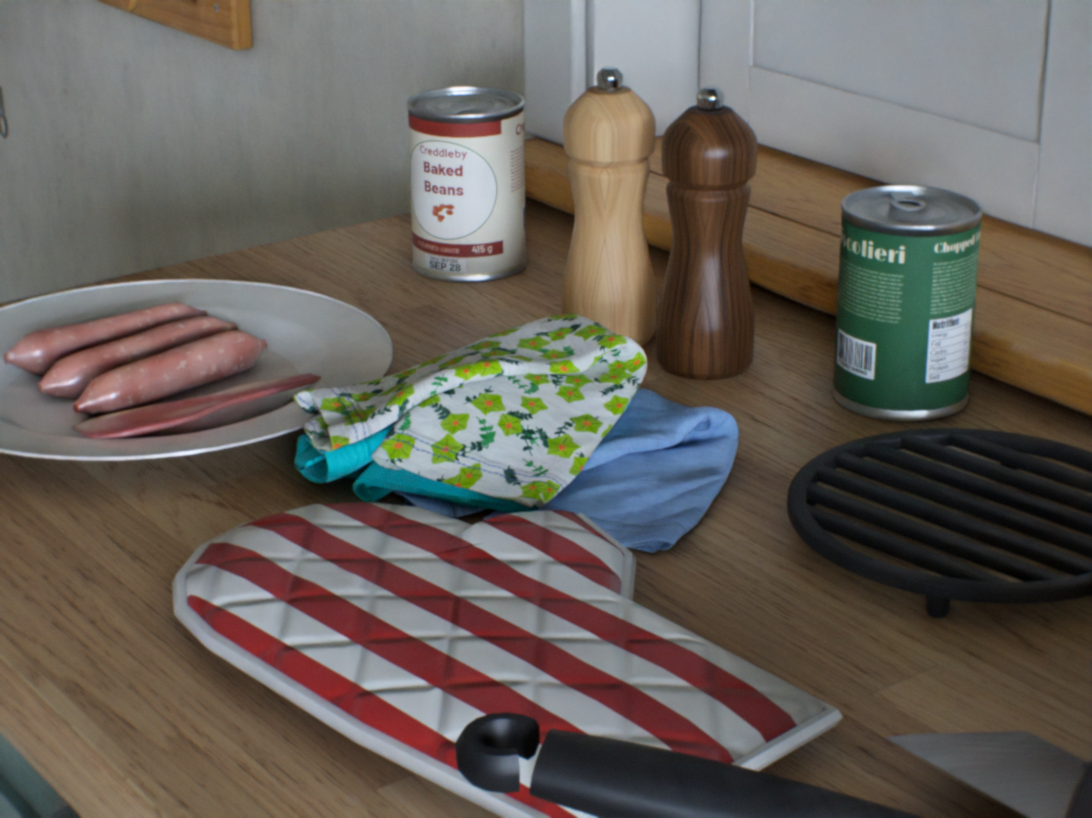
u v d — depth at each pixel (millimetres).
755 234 1308
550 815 738
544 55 1490
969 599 900
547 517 947
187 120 2011
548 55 1486
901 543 940
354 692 811
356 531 934
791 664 874
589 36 1465
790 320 1261
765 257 1277
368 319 1207
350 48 1732
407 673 817
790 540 983
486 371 1039
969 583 902
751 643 891
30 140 2346
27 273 2450
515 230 1334
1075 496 985
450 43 1610
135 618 916
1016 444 1048
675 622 909
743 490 1035
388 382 1080
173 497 1033
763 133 1484
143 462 1072
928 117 1350
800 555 969
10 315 1221
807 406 1135
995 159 1312
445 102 1333
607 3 1458
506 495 991
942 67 1334
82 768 825
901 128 1373
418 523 939
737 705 797
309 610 865
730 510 1014
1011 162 1302
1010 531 990
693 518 994
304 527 935
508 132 1305
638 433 1055
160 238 2125
